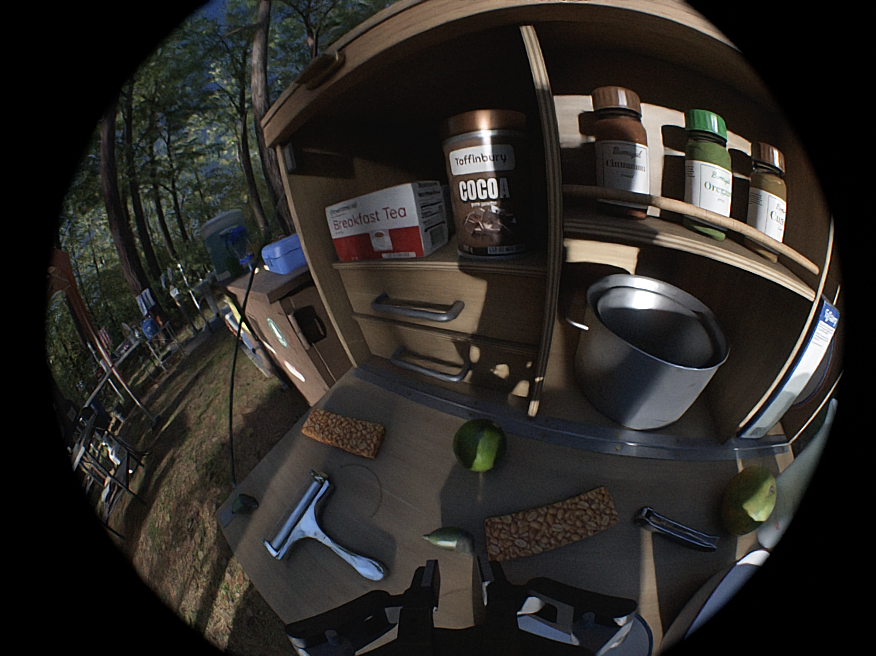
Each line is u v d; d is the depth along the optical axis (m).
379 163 0.318
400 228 0.215
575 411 0.231
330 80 0.095
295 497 0.172
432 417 0.263
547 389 0.269
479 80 0.170
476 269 0.193
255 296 0.387
